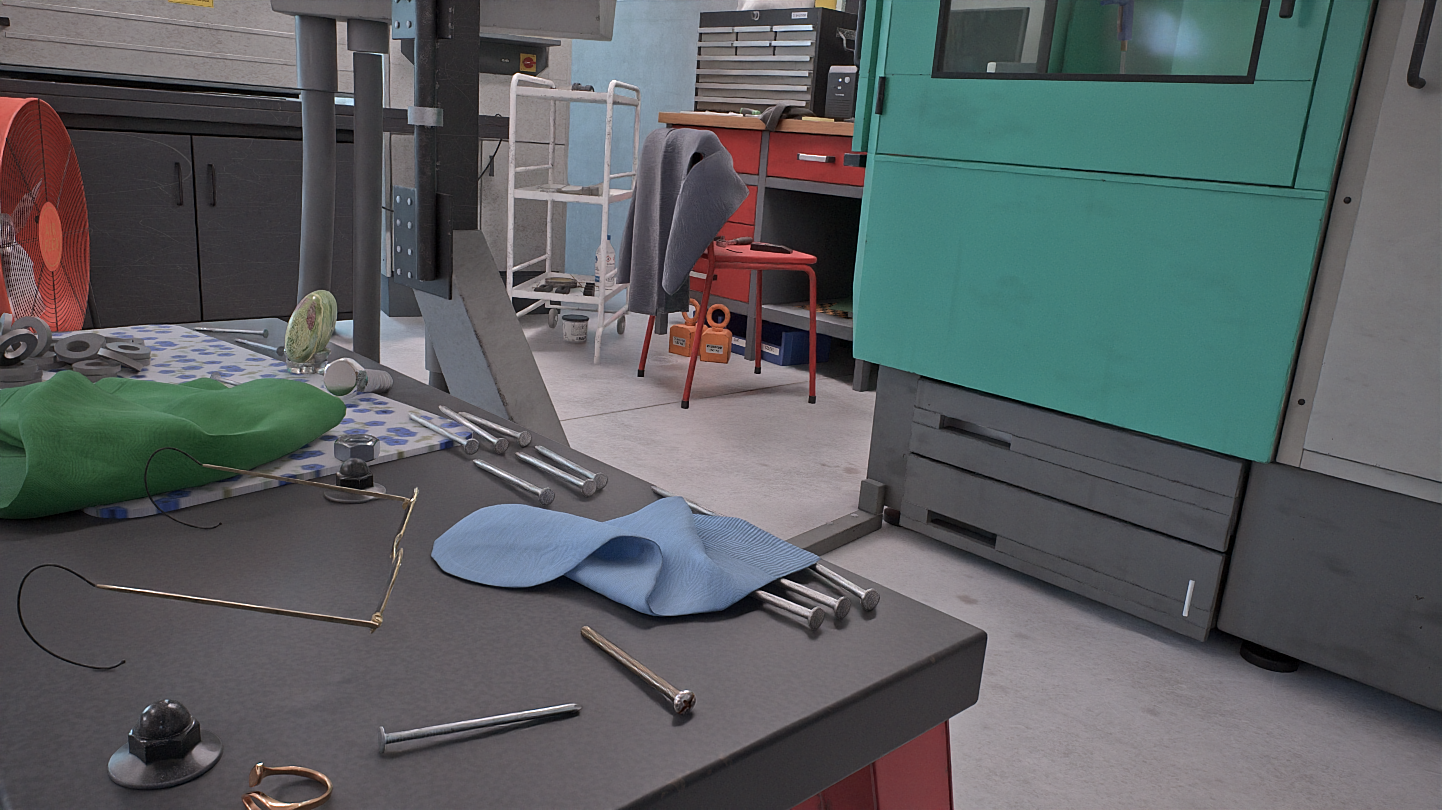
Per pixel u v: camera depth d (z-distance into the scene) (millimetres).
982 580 1992
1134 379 1727
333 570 433
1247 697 1623
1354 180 1485
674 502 488
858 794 491
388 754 312
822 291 3962
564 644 386
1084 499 1854
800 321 3579
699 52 3932
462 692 349
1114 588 1834
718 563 452
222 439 499
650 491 556
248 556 440
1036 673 1649
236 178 3271
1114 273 1728
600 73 5143
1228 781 1396
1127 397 1740
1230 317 1604
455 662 368
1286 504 1628
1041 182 1801
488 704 343
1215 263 1610
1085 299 1771
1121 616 1880
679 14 4684
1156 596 1780
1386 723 1577
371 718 330
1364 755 1484
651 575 425
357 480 511
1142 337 1708
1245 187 1560
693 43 4644
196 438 492
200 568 426
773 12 3642
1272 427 1581
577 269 5494
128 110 2998
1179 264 1649
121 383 630
